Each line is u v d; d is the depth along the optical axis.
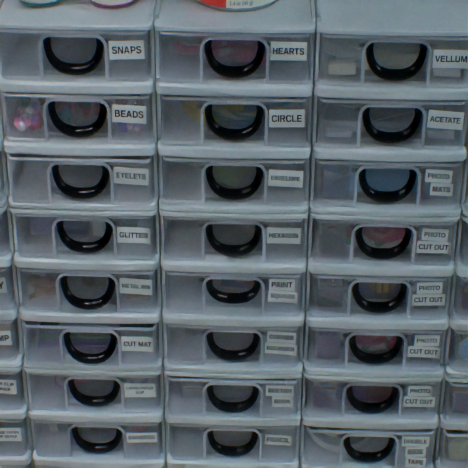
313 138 0.875
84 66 0.845
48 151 0.871
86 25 0.826
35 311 0.938
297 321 0.934
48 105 0.859
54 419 0.984
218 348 0.955
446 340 0.954
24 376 0.980
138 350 0.948
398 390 0.970
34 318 0.939
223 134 0.865
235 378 0.959
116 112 0.858
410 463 0.994
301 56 0.835
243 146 0.868
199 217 0.893
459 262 0.914
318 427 1.018
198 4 0.854
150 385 0.968
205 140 0.875
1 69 0.857
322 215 0.891
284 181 0.880
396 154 0.864
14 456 1.006
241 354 0.955
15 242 0.922
